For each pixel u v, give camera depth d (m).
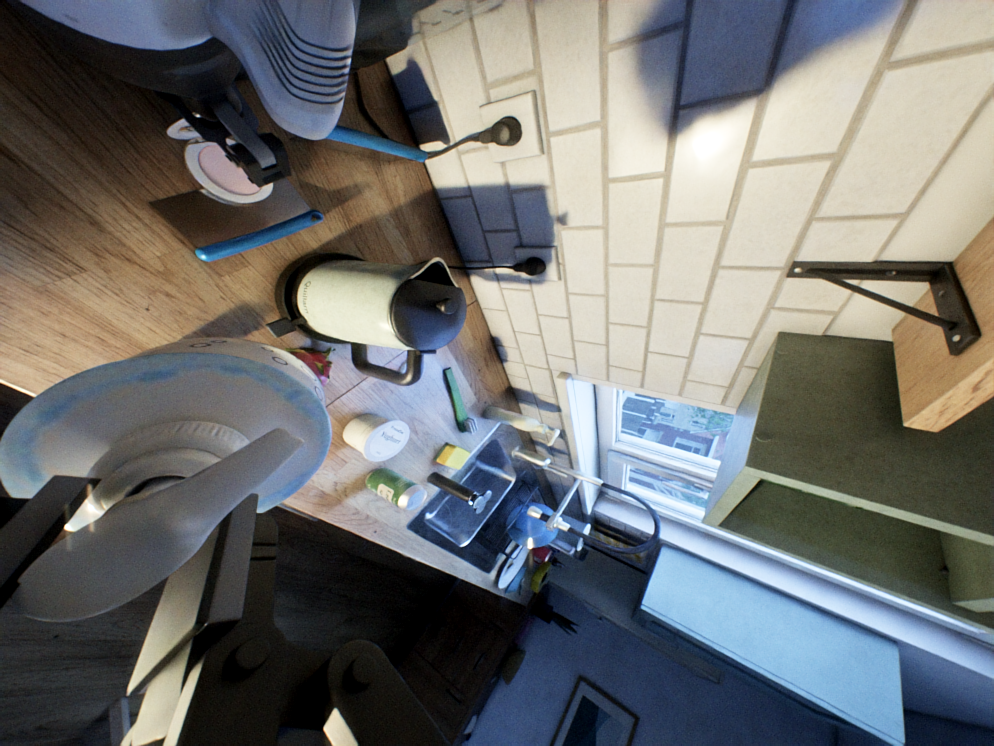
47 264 0.300
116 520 0.052
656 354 0.648
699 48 0.315
